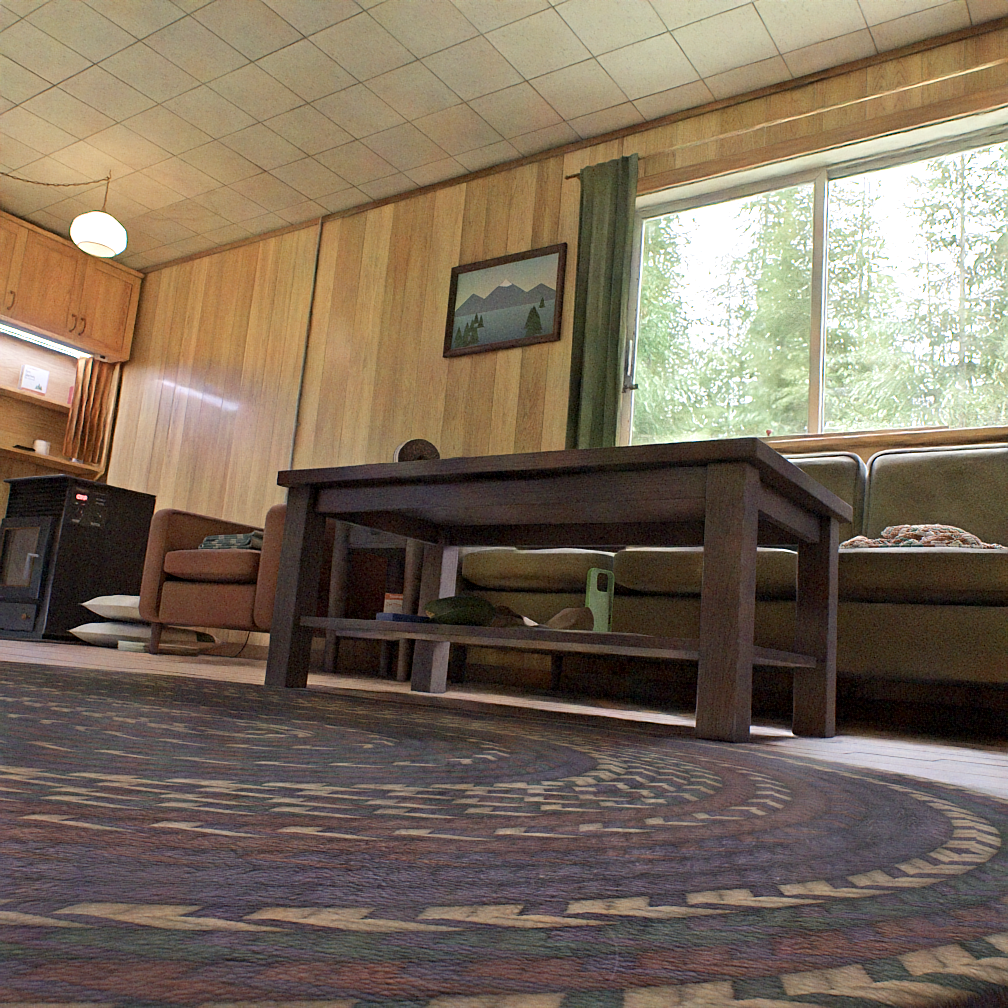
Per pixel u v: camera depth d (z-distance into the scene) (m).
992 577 1.981
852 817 0.554
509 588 2.767
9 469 5.373
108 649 3.980
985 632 1.995
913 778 0.862
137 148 4.383
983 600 2.044
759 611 2.285
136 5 3.386
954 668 2.016
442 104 3.829
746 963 0.245
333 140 4.169
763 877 0.356
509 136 4.017
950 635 2.032
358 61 3.596
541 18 3.271
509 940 0.247
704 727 1.284
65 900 0.247
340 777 0.529
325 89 3.796
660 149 3.775
